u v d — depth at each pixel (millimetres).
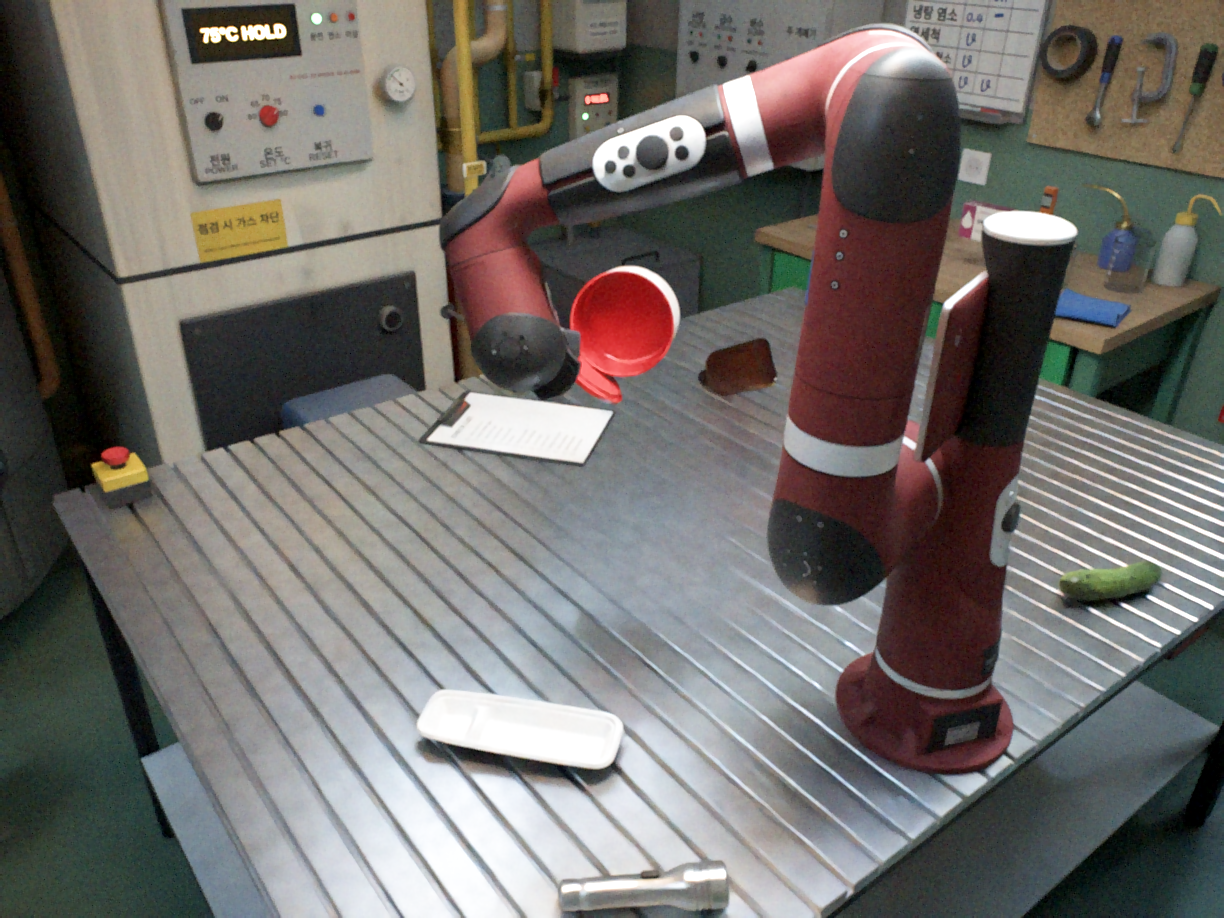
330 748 1169
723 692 1275
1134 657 1329
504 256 987
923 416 936
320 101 2172
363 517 1614
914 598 1114
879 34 848
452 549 1528
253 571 1494
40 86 2106
